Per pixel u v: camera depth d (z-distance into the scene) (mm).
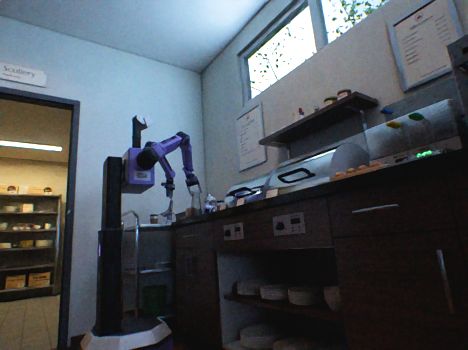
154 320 1874
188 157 2183
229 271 1867
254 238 1525
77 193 2541
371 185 1018
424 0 1489
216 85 3262
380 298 954
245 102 2832
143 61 3197
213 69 3349
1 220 5340
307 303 1339
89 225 2537
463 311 768
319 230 1182
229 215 1715
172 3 2530
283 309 1376
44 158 5808
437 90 1409
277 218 1388
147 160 1805
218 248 1810
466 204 779
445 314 800
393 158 1223
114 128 2852
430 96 1433
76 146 2613
